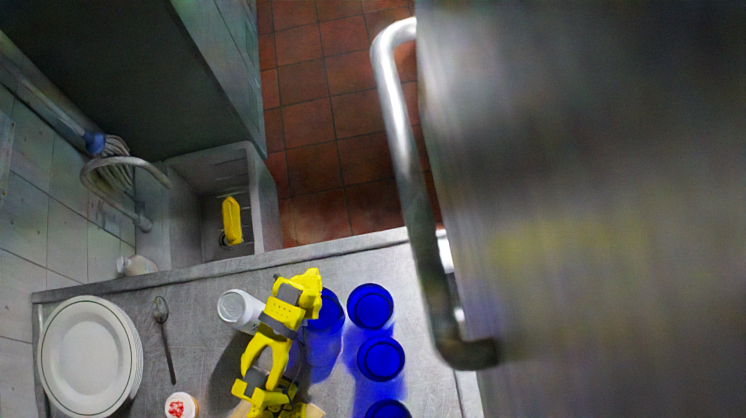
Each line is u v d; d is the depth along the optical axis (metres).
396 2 2.364
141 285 1.070
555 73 0.157
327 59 2.281
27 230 1.127
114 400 0.951
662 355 0.114
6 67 1.026
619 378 0.145
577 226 0.166
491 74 0.242
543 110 0.178
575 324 0.183
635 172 0.117
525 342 0.276
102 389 0.974
